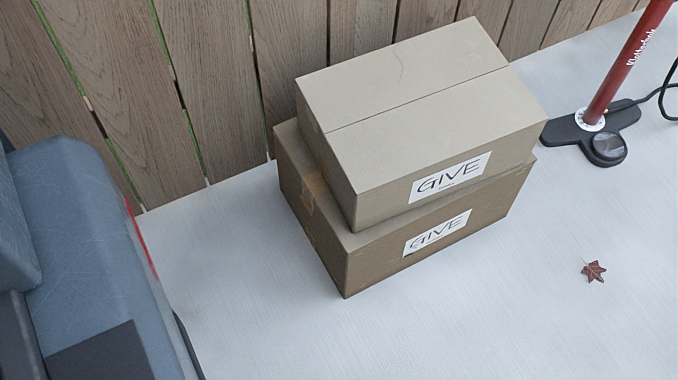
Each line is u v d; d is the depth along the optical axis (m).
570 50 1.709
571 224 1.470
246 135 1.379
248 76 1.225
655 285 1.403
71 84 1.041
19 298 0.737
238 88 1.240
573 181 1.523
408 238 1.262
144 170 1.315
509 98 1.143
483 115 1.125
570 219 1.476
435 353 1.331
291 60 1.244
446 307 1.377
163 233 1.454
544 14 1.533
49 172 0.836
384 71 1.169
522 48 1.618
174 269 1.413
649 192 1.510
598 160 1.526
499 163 1.198
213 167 1.420
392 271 1.385
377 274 1.350
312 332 1.350
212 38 1.101
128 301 0.763
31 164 0.841
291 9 1.131
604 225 1.470
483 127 1.113
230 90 1.234
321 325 1.357
